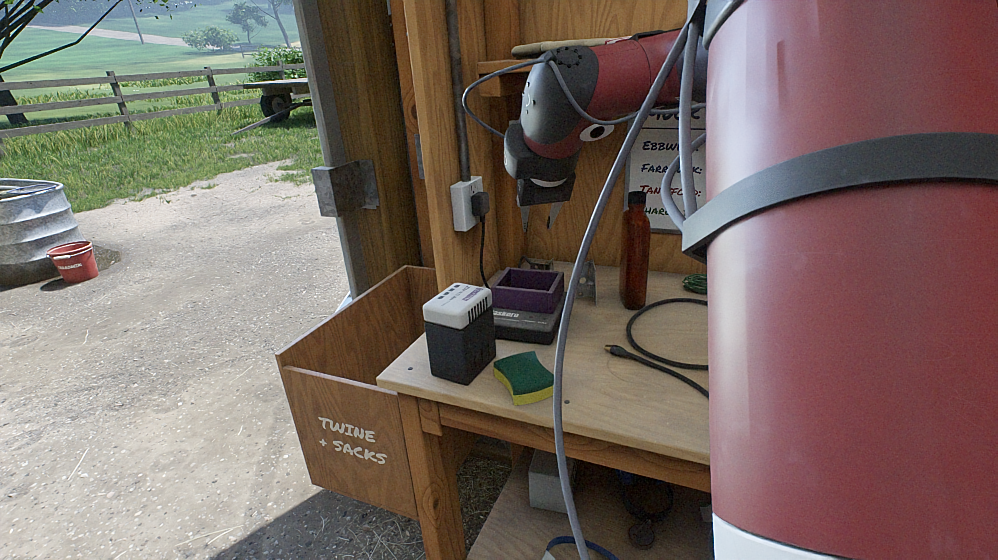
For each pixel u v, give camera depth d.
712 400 0.182
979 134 0.136
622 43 0.604
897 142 0.141
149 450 1.937
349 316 1.148
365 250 1.428
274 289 3.259
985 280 0.129
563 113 0.588
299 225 4.515
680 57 0.541
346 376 1.163
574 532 0.299
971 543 0.117
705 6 0.258
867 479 0.128
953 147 0.136
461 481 1.713
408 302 1.369
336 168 1.232
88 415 2.158
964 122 0.140
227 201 5.470
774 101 0.172
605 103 0.597
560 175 0.706
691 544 1.074
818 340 0.143
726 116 0.196
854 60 0.155
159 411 2.157
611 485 1.229
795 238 0.154
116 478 1.812
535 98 0.594
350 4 1.144
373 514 1.607
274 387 2.270
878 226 0.140
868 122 0.148
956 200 0.135
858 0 0.159
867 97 0.150
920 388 0.127
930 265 0.133
